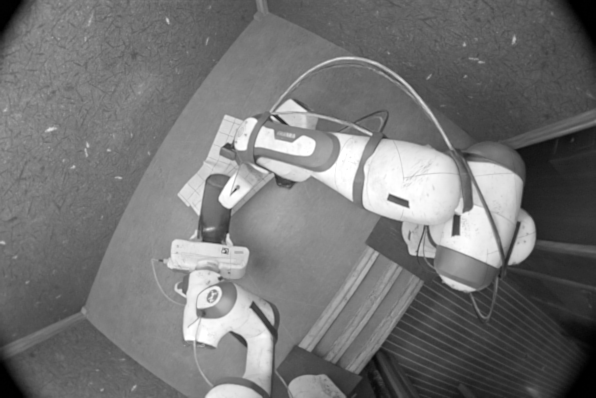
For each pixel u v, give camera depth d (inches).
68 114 20.66
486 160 13.77
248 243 41.05
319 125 41.59
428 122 41.61
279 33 42.12
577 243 28.31
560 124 22.96
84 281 37.60
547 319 71.55
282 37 42.09
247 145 21.41
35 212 21.62
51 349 27.72
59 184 23.96
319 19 37.59
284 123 23.97
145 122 34.24
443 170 13.29
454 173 13.43
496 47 22.30
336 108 41.67
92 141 26.23
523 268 54.12
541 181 43.92
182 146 41.53
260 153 20.84
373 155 15.99
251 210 41.20
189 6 26.99
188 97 40.74
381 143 16.37
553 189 39.27
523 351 71.22
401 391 48.90
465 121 38.97
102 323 40.56
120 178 35.61
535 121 26.88
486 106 32.24
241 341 25.24
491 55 23.86
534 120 26.89
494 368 71.14
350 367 39.15
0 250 17.41
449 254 14.31
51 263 27.38
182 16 27.25
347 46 40.67
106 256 40.97
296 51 42.00
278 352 40.49
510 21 17.94
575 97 18.35
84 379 28.05
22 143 16.48
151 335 40.54
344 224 41.12
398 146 15.44
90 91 21.89
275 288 40.83
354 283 39.30
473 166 14.14
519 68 22.22
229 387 17.49
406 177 14.13
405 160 14.47
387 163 15.09
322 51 41.99
